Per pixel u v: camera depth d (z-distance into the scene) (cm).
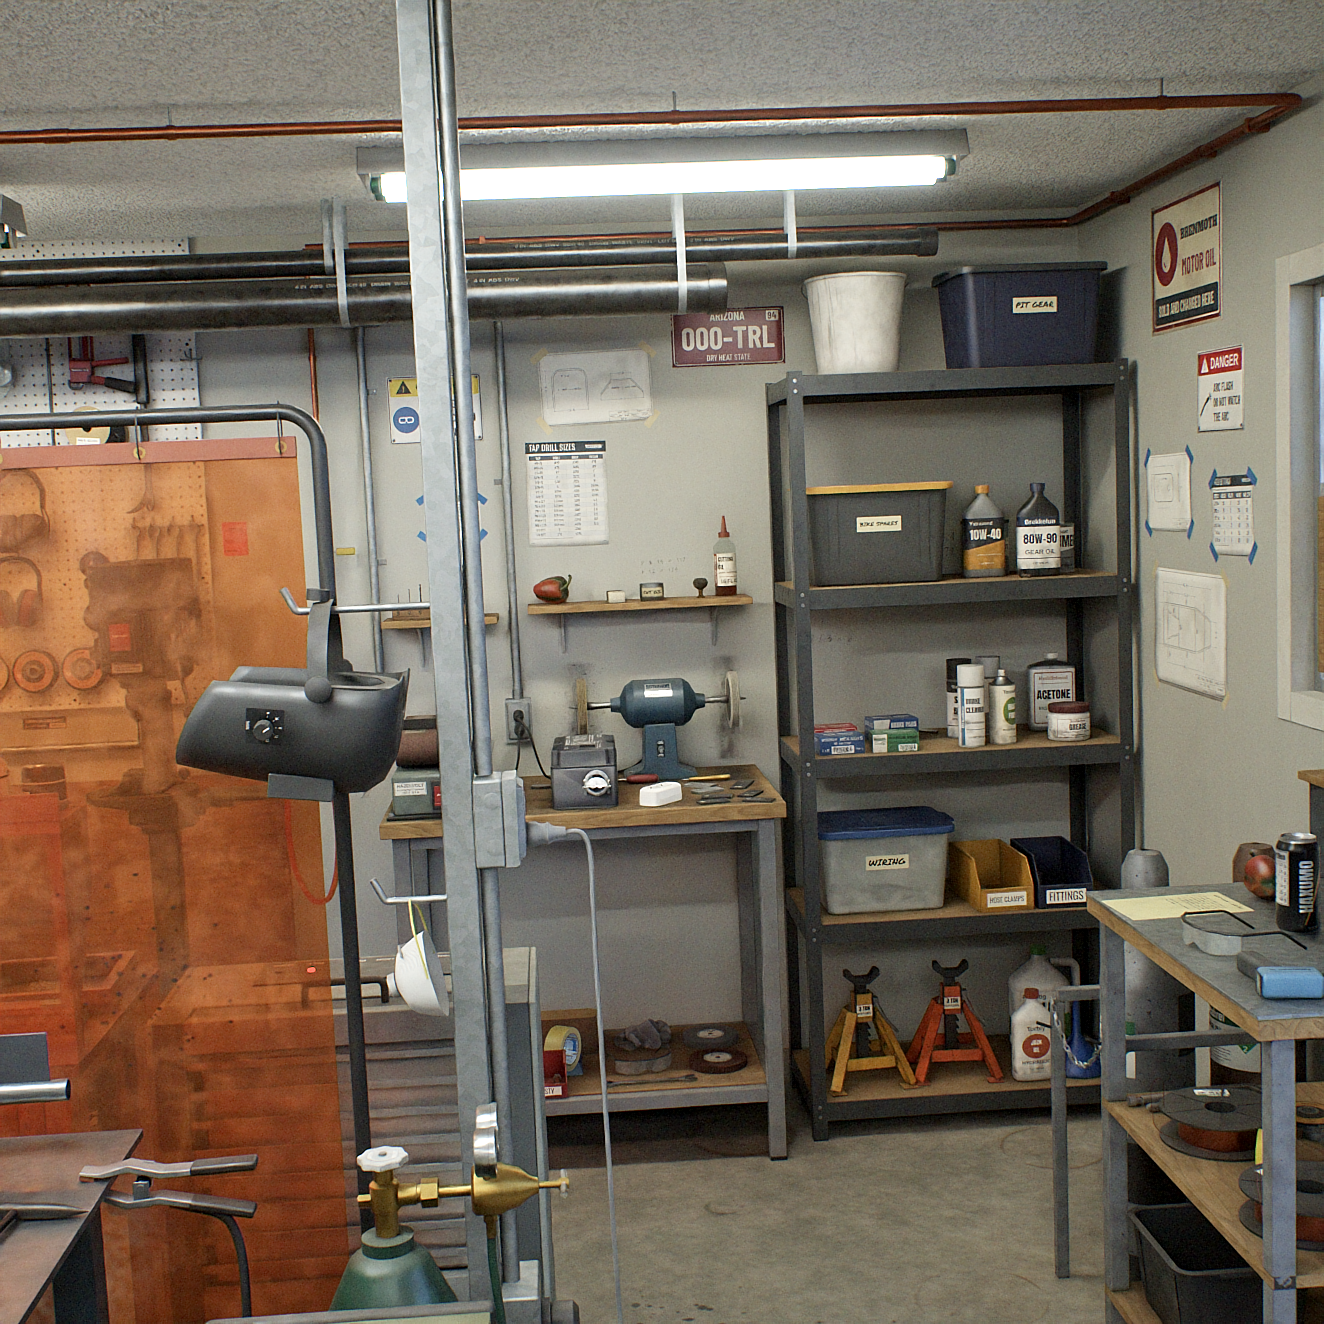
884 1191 392.1
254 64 270.7
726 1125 437.3
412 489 446.5
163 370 439.3
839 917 424.7
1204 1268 304.2
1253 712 352.9
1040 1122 430.0
